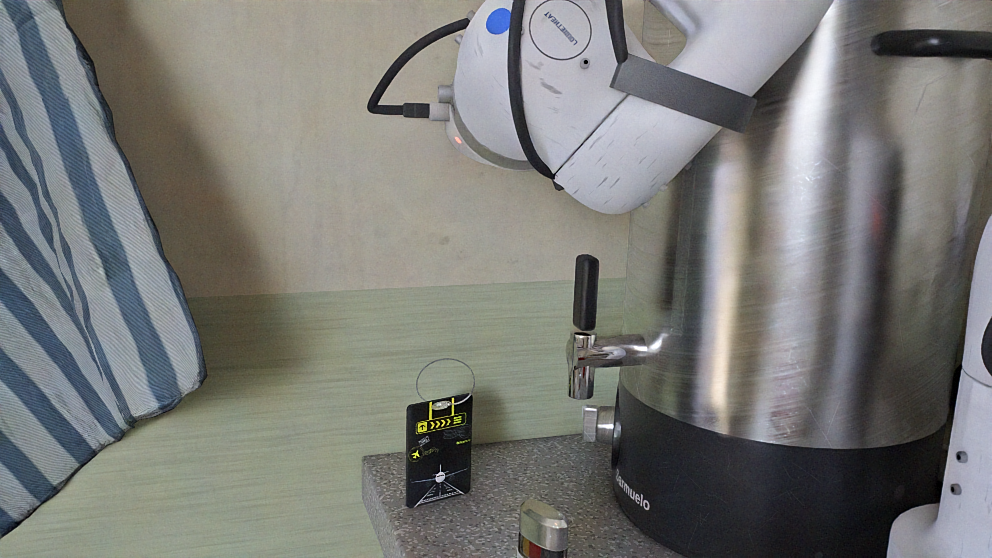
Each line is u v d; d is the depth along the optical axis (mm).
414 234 728
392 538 636
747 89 408
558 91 407
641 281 617
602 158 417
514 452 767
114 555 713
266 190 684
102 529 705
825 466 560
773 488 568
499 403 786
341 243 711
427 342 752
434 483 672
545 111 412
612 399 820
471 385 774
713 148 547
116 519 706
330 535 766
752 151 532
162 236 669
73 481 689
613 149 415
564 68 404
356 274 721
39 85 538
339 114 687
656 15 581
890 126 512
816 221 526
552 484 711
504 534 634
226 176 673
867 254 529
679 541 608
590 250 779
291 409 729
